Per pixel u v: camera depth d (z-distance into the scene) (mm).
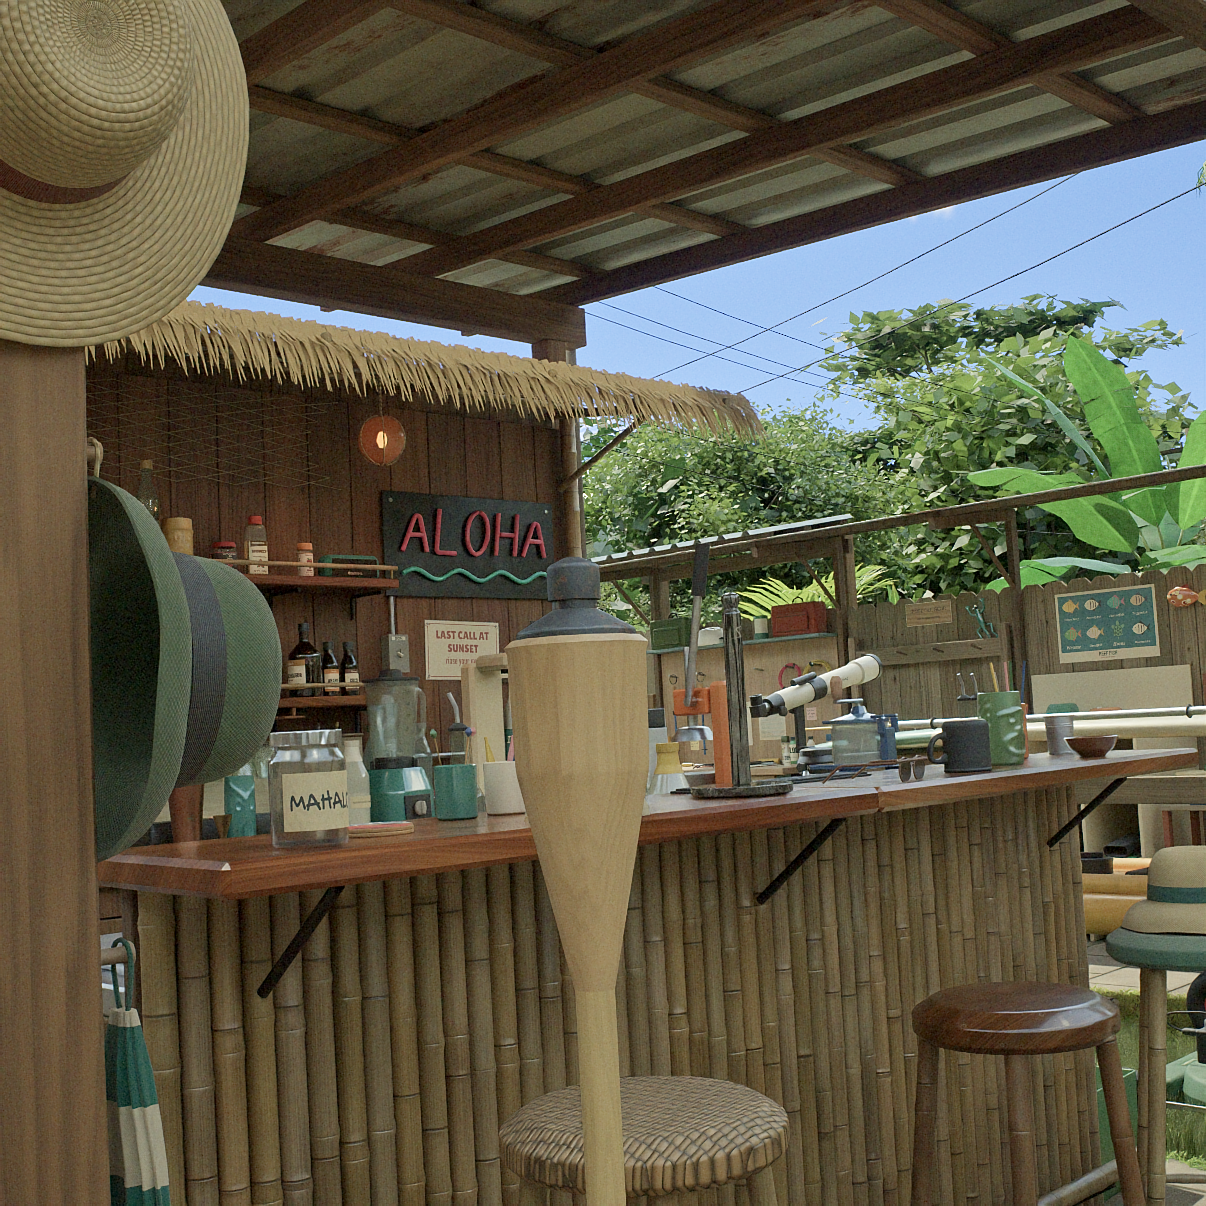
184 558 1084
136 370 4045
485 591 4771
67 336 1018
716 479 40296
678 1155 1498
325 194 4061
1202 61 3381
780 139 3691
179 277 1086
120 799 1086
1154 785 4847
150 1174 1014
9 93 902
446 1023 2024
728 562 9595
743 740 2272
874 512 40606
